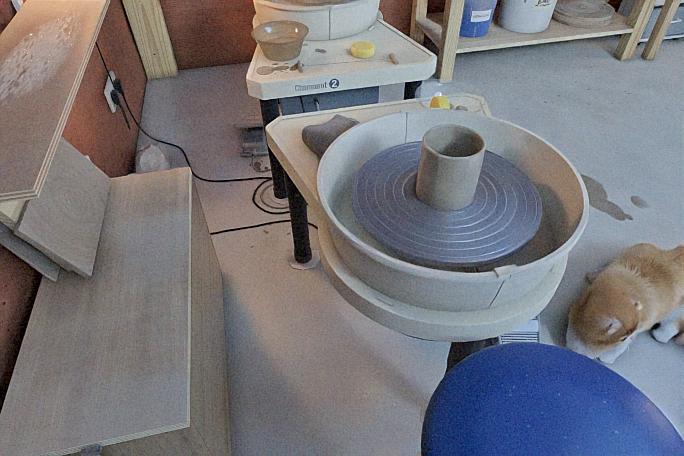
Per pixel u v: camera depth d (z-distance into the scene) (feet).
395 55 4.577
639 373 3.720
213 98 7.050
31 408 2.243
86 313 2.640
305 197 3.238
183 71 7.723
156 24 7.004
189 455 2.434
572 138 6.122
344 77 4.319
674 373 3.715
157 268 2.875
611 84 7.157
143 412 2.220
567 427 1.840
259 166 5.788
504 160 2.895
